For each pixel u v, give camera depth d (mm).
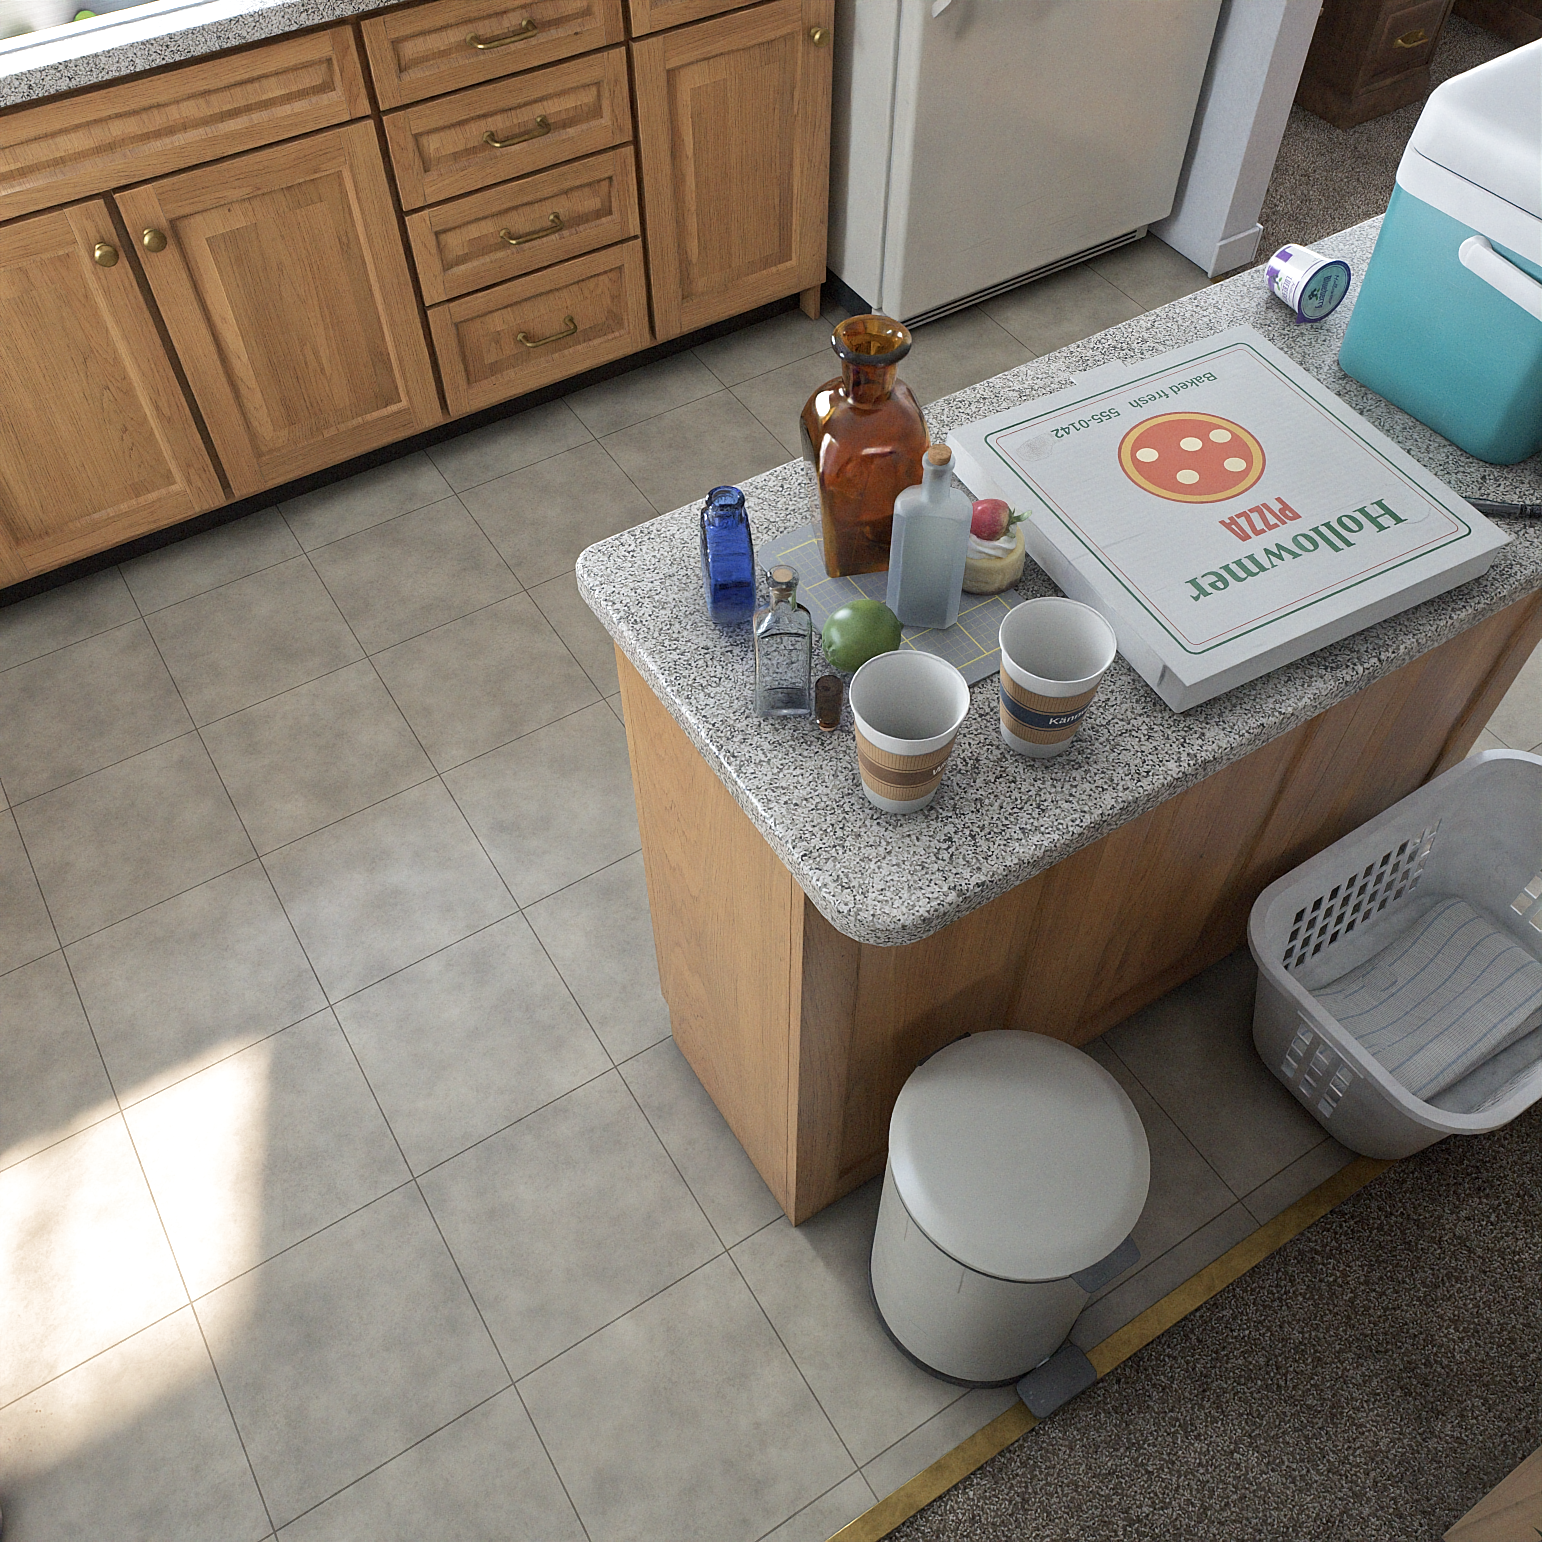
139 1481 1649
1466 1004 1949
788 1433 1680
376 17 2073
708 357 2955
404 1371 1723
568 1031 2003
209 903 2135
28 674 2417
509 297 2529
